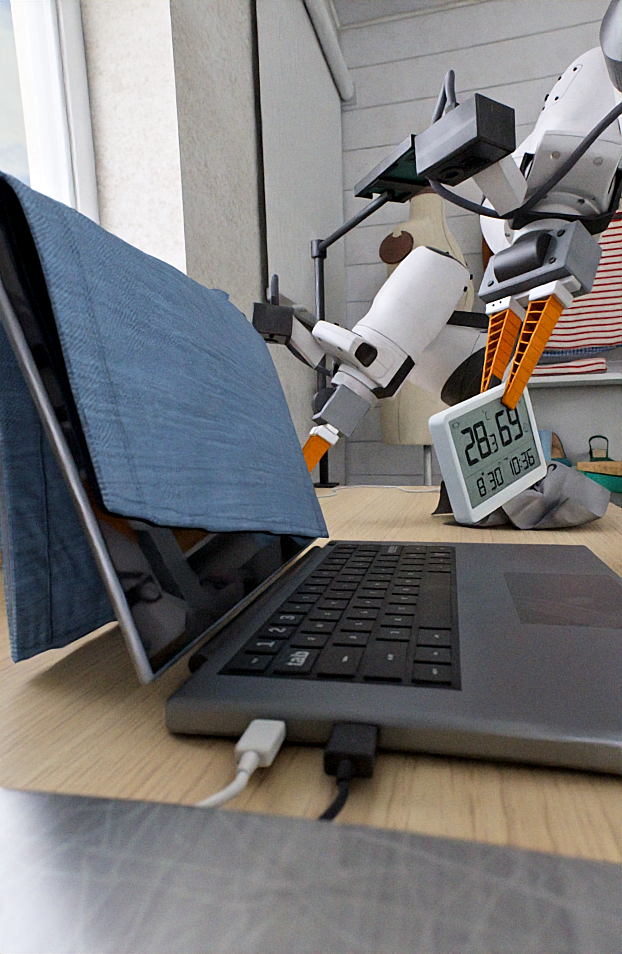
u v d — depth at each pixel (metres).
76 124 1.068
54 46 1.038
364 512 0.805
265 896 0.109
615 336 2.008
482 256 2.155
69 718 0.248
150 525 0.262
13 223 0.245
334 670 0.245
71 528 0.316
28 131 1.140
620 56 0.467
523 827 0.177
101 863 0.119
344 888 0.110
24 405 0.283
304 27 1.805
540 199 0.522
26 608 0.287
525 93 2.190
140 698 0.264
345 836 0.123
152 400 0.294
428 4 2.210
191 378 0.349
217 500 0.327
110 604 0.356
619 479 1.061
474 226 2.267
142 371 0.293
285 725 0.218
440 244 1.756
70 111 1.058
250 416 0.435
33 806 0.137
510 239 0.591
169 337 0.334
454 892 0.109
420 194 1.860
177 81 1.078
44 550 0.297
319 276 1.115
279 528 0.412
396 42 2.271
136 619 0.231
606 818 0.181
